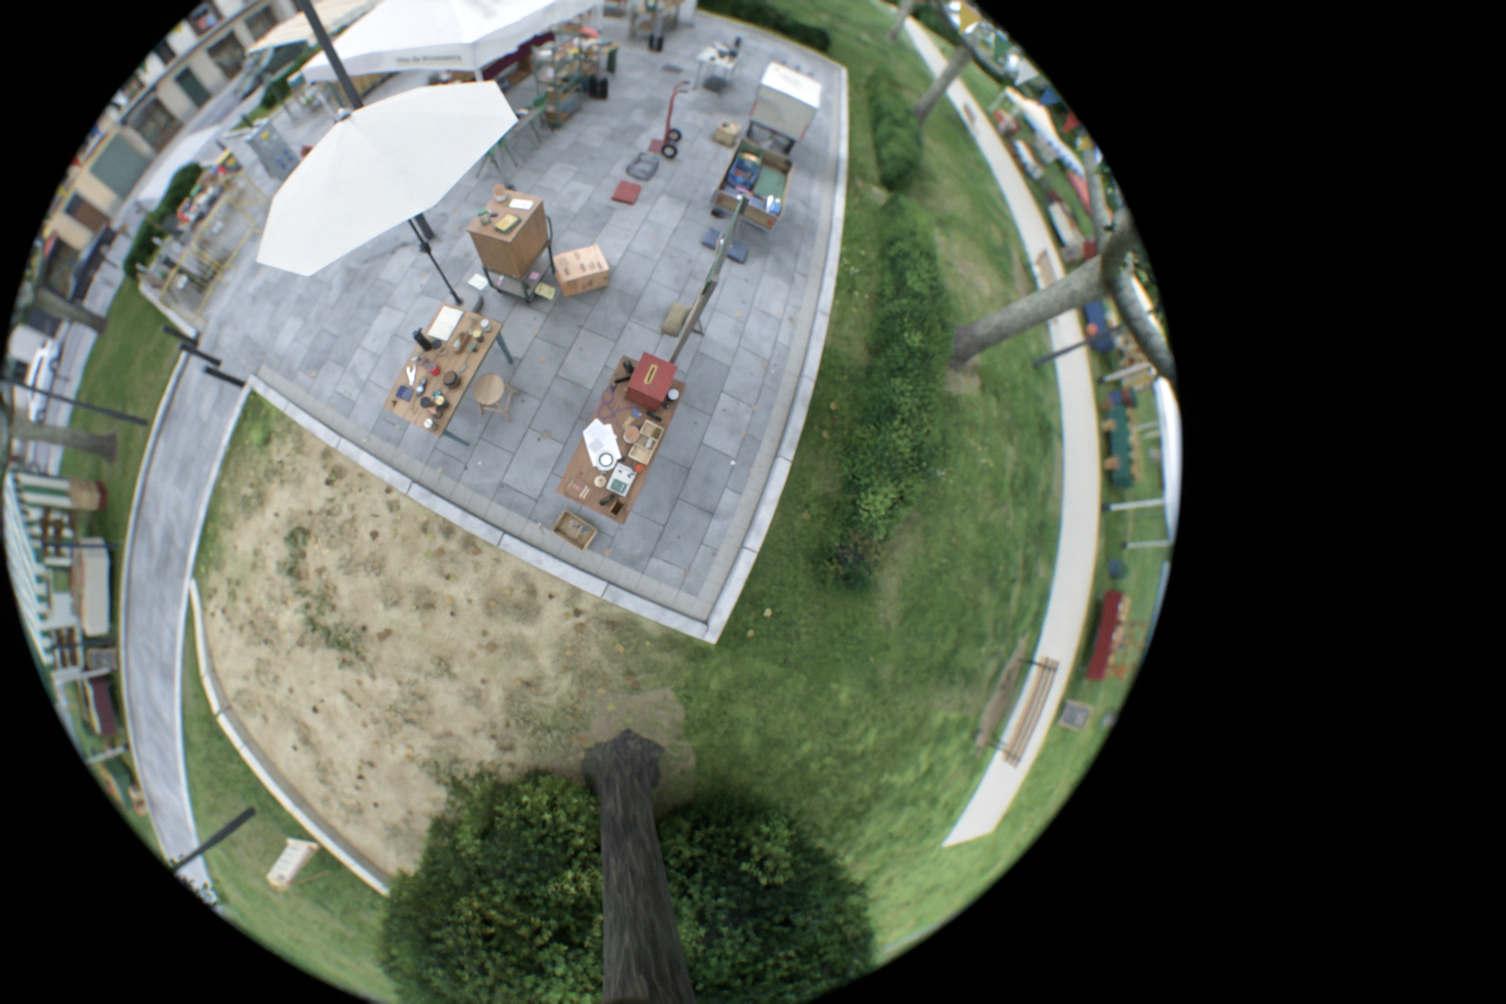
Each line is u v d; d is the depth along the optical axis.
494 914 1.188
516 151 3.976
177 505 3.371
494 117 1.493
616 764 2.514
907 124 3.559
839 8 7.274
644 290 3.747
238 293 3.922
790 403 3.534
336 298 3.808
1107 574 2.491
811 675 2.952
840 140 4.297
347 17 2.776
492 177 4.087
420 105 1.424
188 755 2.464
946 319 2.670
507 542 3.219
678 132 4.000
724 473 3.425
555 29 4.944
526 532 3.347
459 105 1.489
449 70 3.705
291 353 3.697
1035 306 1.932
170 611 3.086
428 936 0.869
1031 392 3.355
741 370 3.595
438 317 2.893
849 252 3.774
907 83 5.318
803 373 3.506
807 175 4.159
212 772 1.954
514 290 3.506
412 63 2.164
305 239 1.425
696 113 4.382
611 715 2.852
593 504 2.616
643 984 0.430
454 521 3.249
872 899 1.005
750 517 3.351
